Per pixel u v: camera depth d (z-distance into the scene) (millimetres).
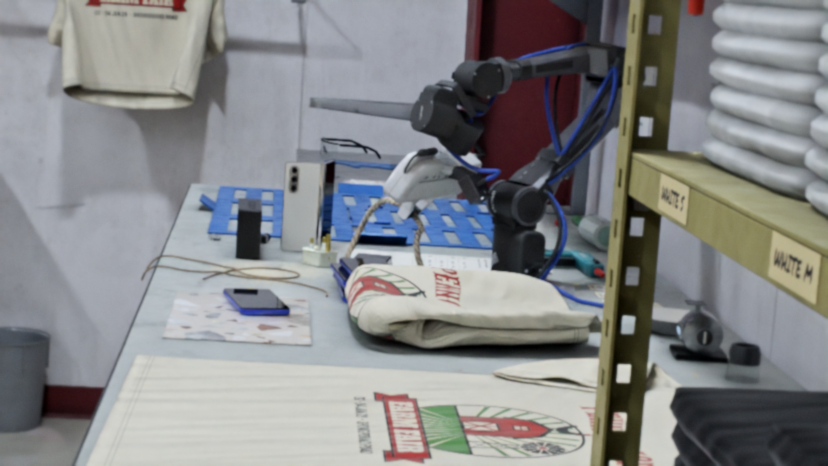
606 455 1331
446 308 2214
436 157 2662
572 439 1829
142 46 4926
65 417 5212
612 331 1280
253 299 2437
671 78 1291
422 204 2720
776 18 1051
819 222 915
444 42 5184
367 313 2220
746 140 1098
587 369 2101
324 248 2862
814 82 997
